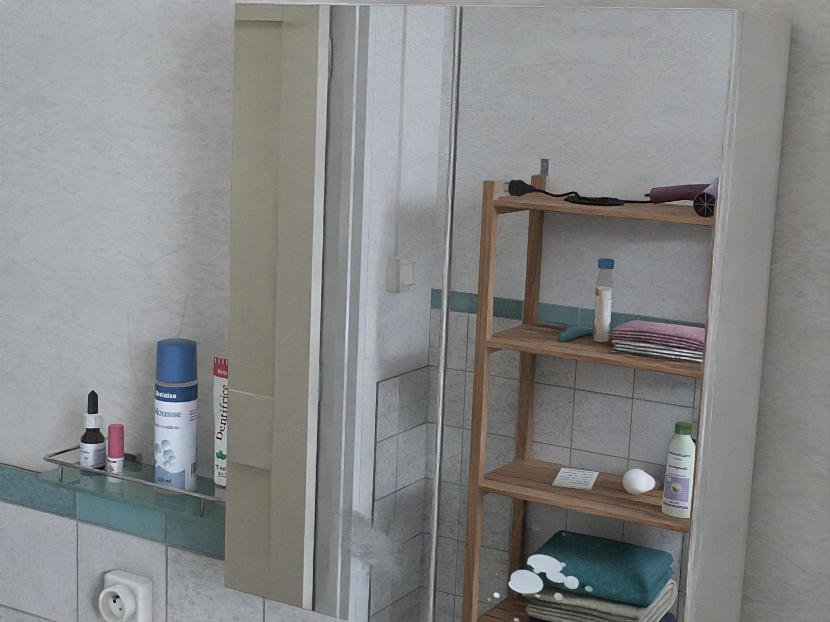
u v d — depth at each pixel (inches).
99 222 66.07
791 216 49.34
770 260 49.48
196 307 63.74
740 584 51.41
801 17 48.25
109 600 67.15
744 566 51.97
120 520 67.54
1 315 70.27
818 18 47.96
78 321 67.62
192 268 63.55
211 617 65.38
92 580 69.06
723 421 46.67
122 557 67.80
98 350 67.20
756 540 51.59
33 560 71.02
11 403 70.75
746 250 46.58
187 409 60.82
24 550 71.26
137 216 64.81
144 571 67.18
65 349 68.31
